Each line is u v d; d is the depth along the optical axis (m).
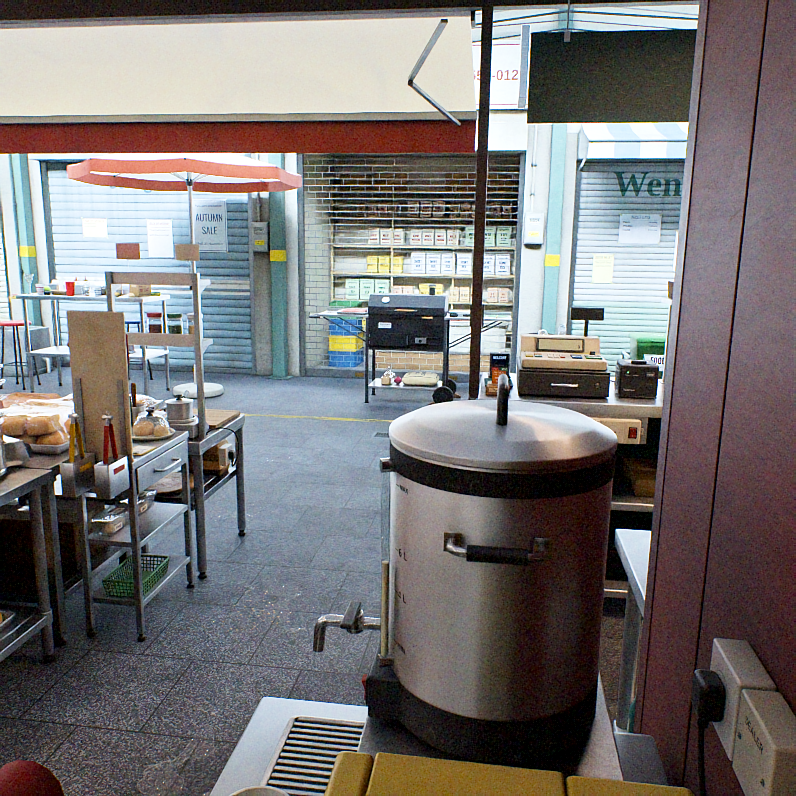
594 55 2.974
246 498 4.233
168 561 2.906
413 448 0.749
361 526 3.832
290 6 3.268
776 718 0.619
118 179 7.364
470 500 0.718
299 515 3.976
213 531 3.733
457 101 4.380
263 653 2.615
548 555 0.713
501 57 7.240
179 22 3.442
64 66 4.117
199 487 3.107
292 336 8.208
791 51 0.700
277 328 8.047
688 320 1.036
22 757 2.065
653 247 7.552
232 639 2.705
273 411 6.508
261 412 6.460
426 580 0.763
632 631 1.714
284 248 7.940
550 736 0.774
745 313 0.799
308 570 3.297
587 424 0.795
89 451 2.551
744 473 0.781
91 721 2.226
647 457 3.297
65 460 2.454
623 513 3.364
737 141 0.851
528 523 0.715
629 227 7.529
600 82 2.991
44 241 8.389
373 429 5.911
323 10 3.252
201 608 2.934
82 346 2.474
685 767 0.957
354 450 5.283
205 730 2.193
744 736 0.648
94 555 2.937
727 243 0.872
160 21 3.444
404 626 0.804
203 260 8.239
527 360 2.812
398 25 3.509
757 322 0.761
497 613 0.735
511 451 0.711
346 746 0.986
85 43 3.844
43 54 3.977
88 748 2.106
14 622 2.436
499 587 0.729
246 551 3.493
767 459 0.717
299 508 4.083
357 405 6.815
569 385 2.747
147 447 2.717
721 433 0.871
